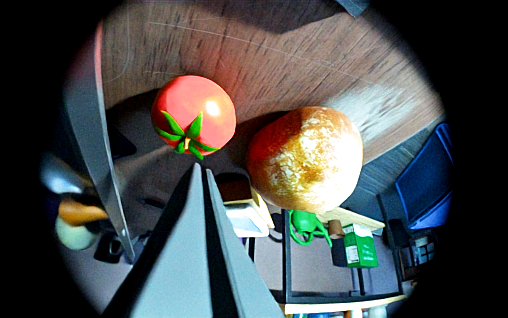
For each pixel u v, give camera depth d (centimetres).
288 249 69.7
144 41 10.6
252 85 12.8
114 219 17.1
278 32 9.8
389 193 129.3
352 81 11.7
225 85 12.9
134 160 21.7
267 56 11.0
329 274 123.7
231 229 6.3
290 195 13.0
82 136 6.8
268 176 13.4
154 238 6.9
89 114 6.8
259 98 13.6
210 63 11.7
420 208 90.4
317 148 11.5
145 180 25.7
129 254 41.7
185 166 21.9
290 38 10.0
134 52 11.2
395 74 10.7
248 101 13.9
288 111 14.3
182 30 10.0
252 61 11.4
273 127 14.0
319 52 10.5
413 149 90.0
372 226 123.3
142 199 31.7
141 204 33.8
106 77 12.7
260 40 10.3
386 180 115.9
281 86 12.6
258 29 9.8
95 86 6.4
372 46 9.6
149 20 9.5
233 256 5.5
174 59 11.5
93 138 7.9
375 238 172.6
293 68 11.5
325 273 122.6
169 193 28.5
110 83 13.2
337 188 12.3
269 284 100.5
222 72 12.1
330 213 107.3
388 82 11.3
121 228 22.2
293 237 89.6
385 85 11.5
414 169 96.4
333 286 120.2
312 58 10.8
